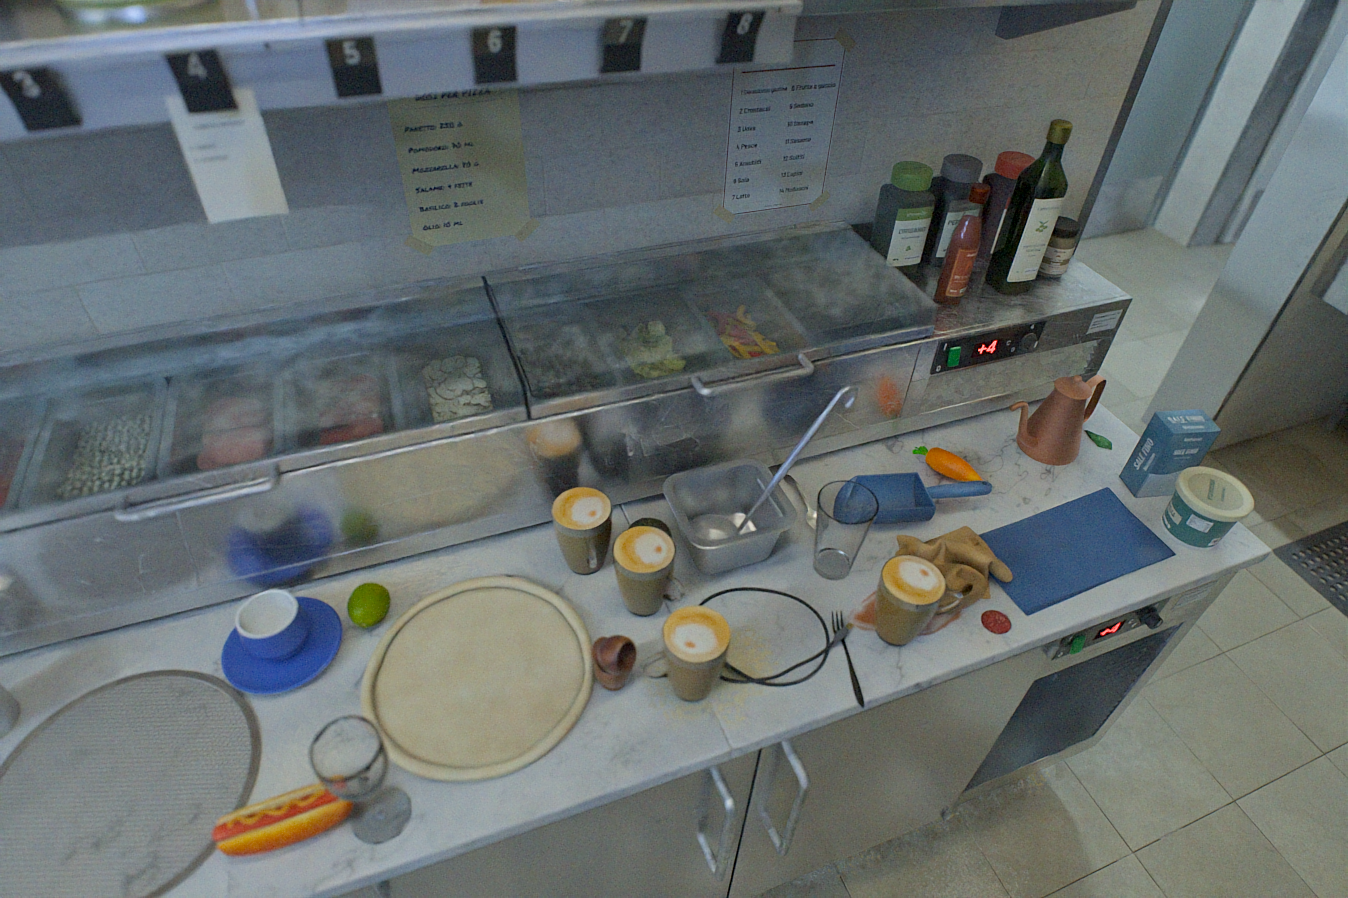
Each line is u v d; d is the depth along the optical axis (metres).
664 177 1.352
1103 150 1.678
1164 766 1.927
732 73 1.271
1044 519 1.321
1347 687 2.107
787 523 1.170
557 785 0.968
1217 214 3.897
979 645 1.141
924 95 1.430
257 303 1.236
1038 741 1.611
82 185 1.041
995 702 1.292
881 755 1.256
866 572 1.235
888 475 1.328
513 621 1.138
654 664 1.100
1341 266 2.256
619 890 1.228
